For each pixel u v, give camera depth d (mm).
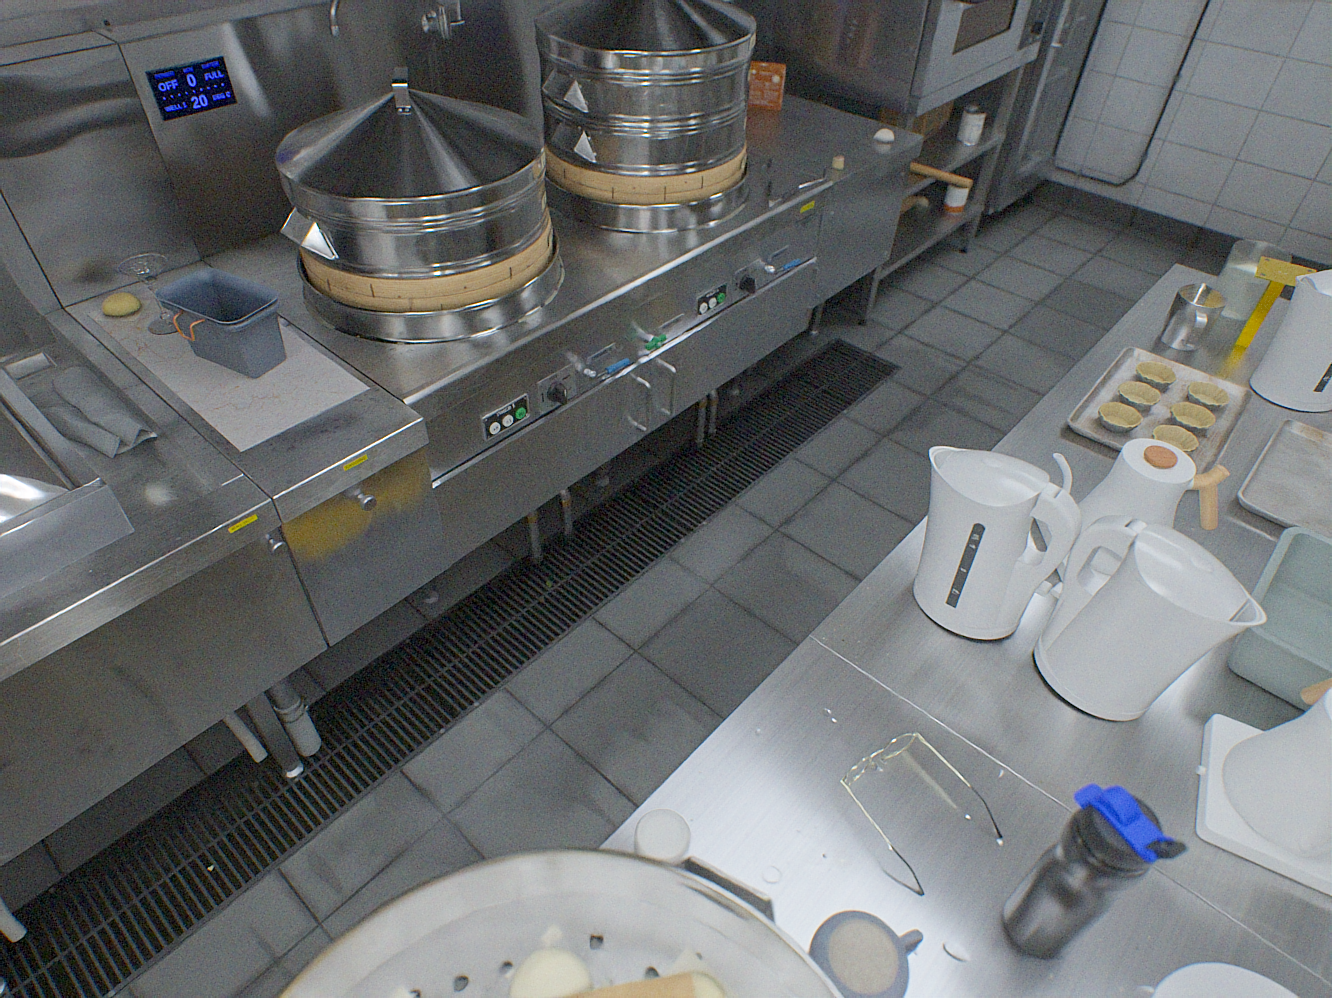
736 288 2254
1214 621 941
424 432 1547
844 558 2395
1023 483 1051
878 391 2984
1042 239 3880
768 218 2170
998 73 3024
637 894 772
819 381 3021
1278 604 1250
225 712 1542
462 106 1688
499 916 766
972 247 3805
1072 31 3206
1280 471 1472
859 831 986
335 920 1656
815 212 2379
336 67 1951
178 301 1584
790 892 933
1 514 1255
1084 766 1054
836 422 2849
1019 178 3724
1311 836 930
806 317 2613
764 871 949
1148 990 870
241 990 1563
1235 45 3398
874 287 3186
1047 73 3363
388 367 1639
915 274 3610
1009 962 886
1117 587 1011
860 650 1175
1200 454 1501
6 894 1676
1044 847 977
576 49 1854
